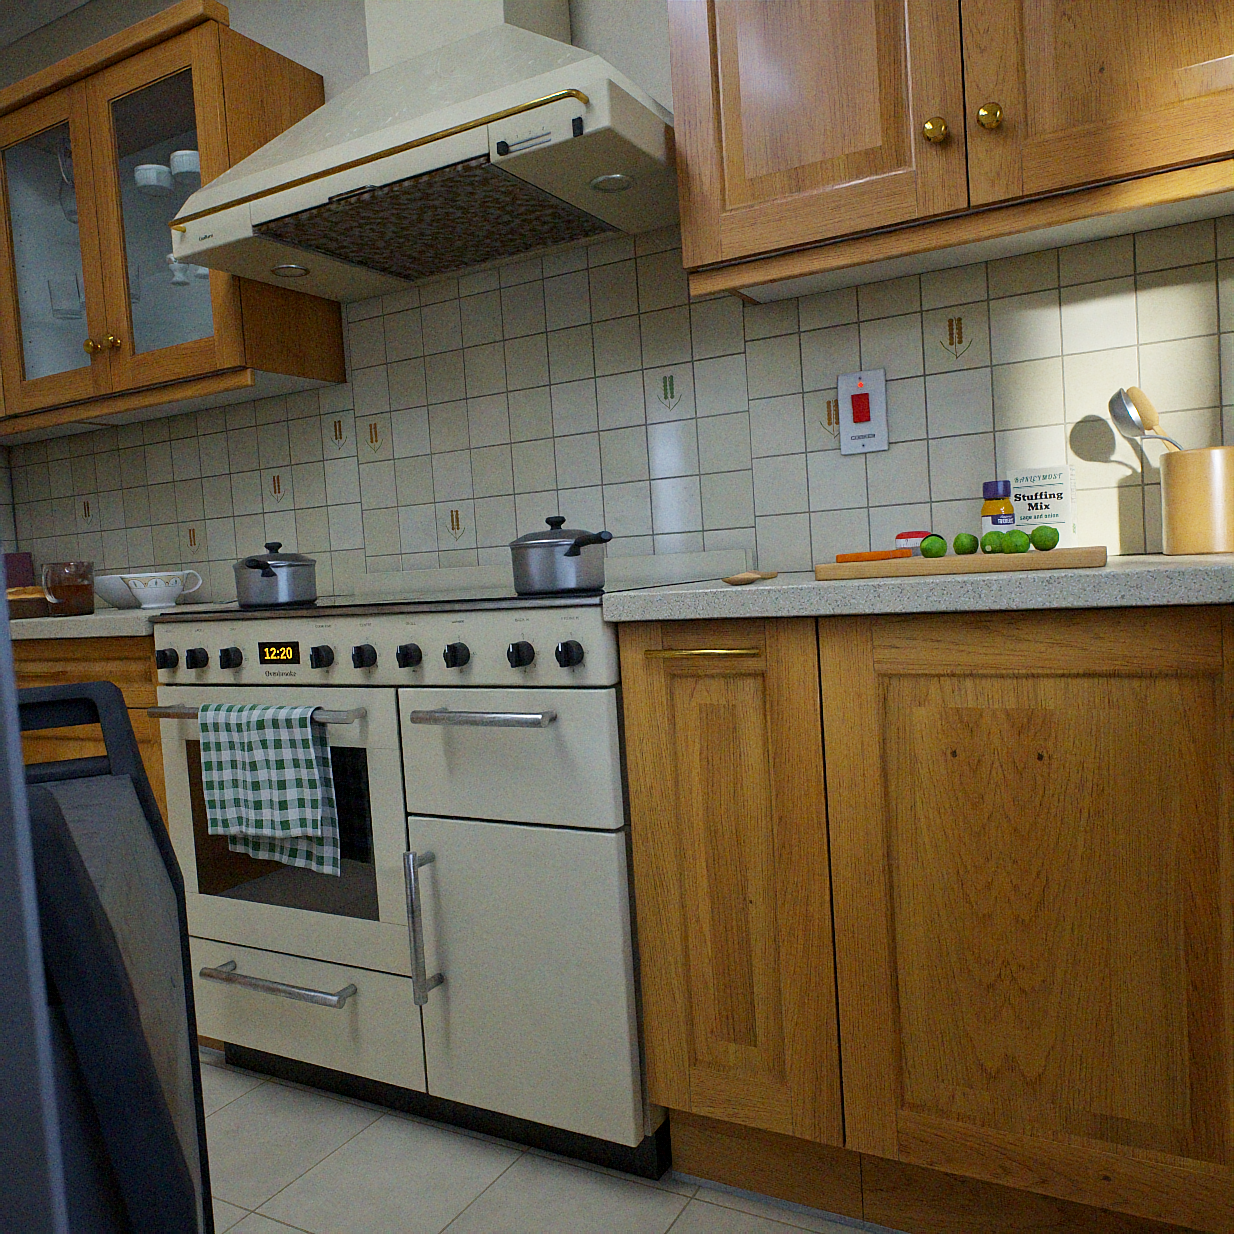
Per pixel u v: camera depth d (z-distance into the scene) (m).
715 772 1.424
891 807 1.314
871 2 1.493
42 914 0.455
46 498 3.068
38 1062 0.285
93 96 2.348
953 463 1.786
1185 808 1.146
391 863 1.694
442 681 1.617
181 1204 0.482
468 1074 1.648
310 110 2.385
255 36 2.522
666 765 1.460
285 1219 1.543
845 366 1.865
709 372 1.996
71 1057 0.492
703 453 2.016
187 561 2.782
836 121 1.531
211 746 1.791
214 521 2.716
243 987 1.815
